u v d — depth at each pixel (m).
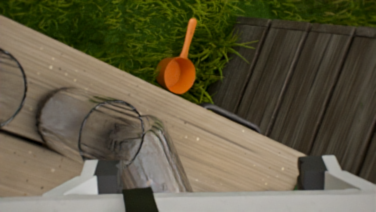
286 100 1.577
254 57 1.711
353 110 1.424
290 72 1.602
